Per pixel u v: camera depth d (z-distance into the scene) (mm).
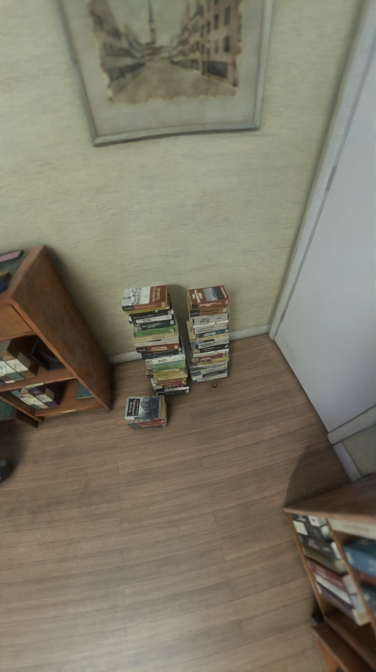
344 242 746
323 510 535
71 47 420
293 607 626
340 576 478
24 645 584
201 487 939
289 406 1172
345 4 432
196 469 996
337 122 614
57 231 772
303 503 744
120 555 772
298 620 601
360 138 571
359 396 809
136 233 854
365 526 379
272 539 775
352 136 594
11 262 691
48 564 750
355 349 797
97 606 662
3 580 709
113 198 733
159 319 857
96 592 690
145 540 807
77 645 588
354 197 654
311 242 925
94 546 795
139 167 675
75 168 633
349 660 405
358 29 466
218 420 1159
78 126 553
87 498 925
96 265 921
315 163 755
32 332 669
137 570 736
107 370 1348
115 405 1259
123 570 737
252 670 530
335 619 529
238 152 692
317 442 1022
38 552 778
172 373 1102
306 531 651
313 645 554
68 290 982
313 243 914
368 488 592
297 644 560
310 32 471
